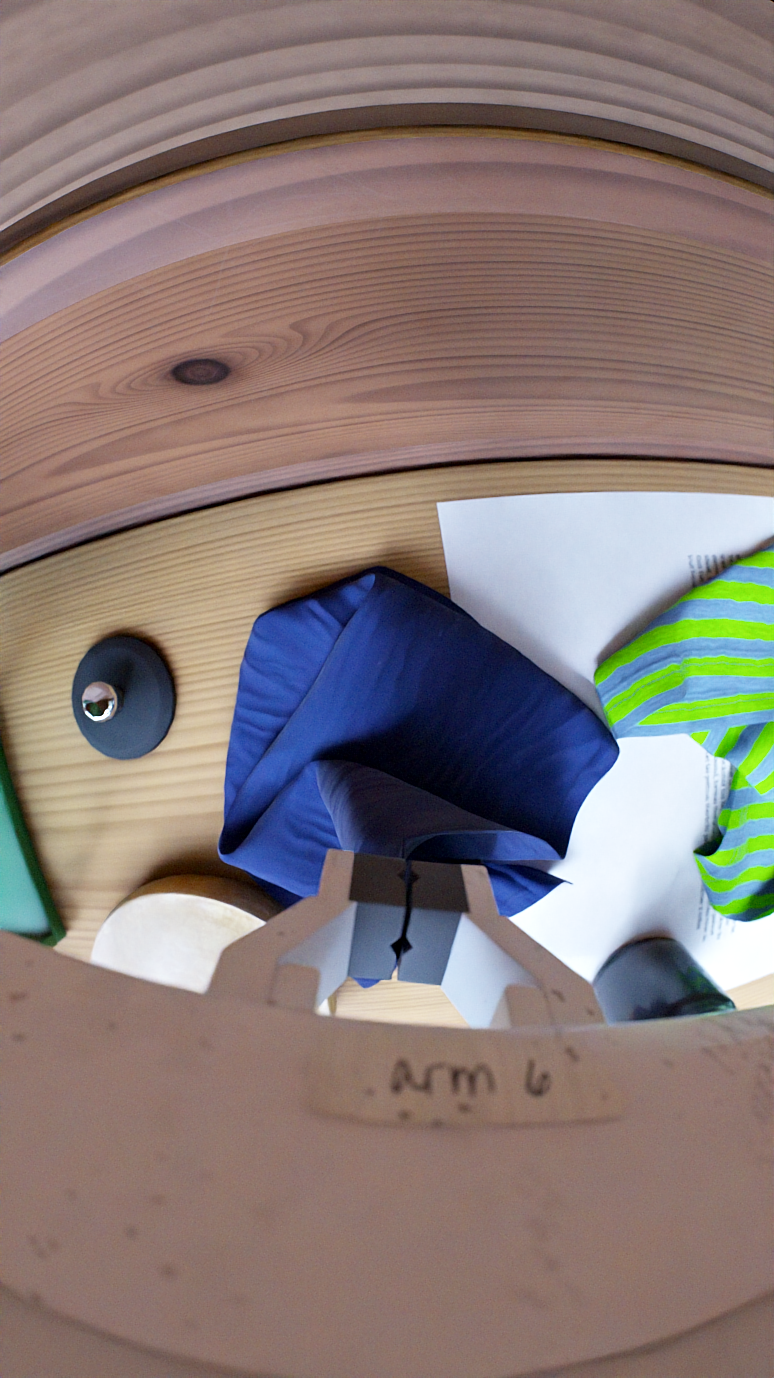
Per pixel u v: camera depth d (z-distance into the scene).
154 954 0.231
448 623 0.213
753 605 0.210
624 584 0.224
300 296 0.093
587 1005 0.059
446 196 0.063
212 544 0.232
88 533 0.237
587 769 0.226
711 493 0.215
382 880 0.086
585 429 0.187
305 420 0.163
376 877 0.086
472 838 0.208
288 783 0.235
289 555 0.231
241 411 0.147
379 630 0.204
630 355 0.123
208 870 0.254
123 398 0.120
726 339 0.103
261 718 0.234
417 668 0.205
